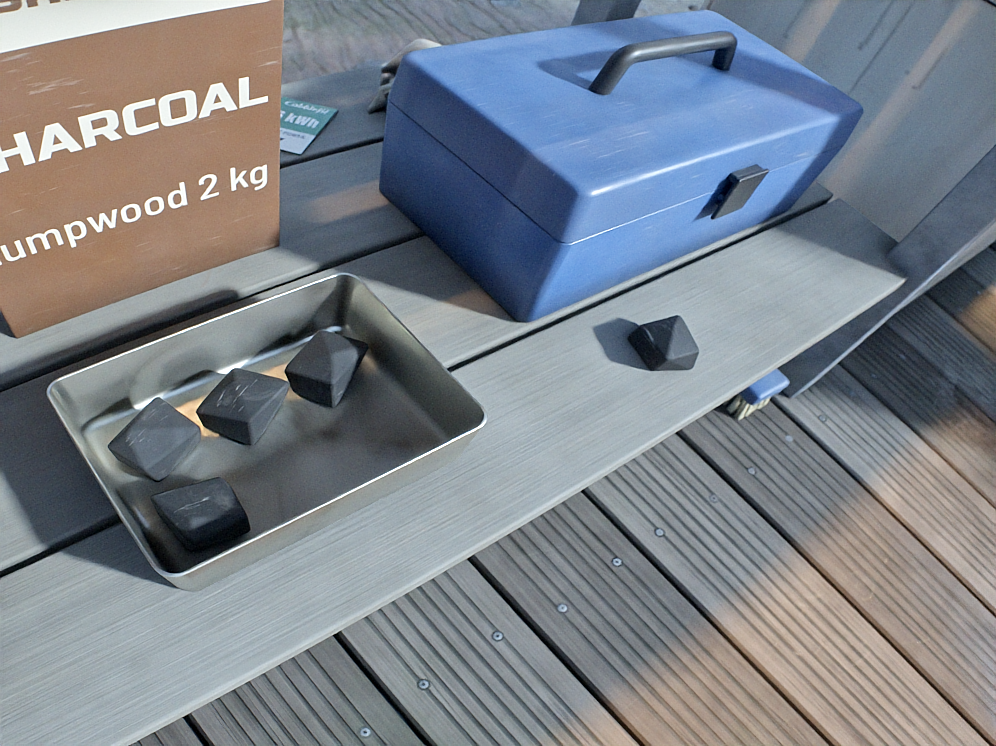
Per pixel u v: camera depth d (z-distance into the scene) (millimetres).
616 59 483
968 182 602
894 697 691
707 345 579
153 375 435
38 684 342
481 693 626
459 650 646
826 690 684
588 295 573
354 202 597
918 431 925
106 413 434
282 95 670
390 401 488
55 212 395
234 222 499
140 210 436
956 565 805
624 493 780
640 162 460
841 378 949
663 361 532
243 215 499
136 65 348
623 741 621
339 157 628
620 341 562
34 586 371
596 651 670
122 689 350
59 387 389
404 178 564
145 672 358
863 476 857
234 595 394
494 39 523
